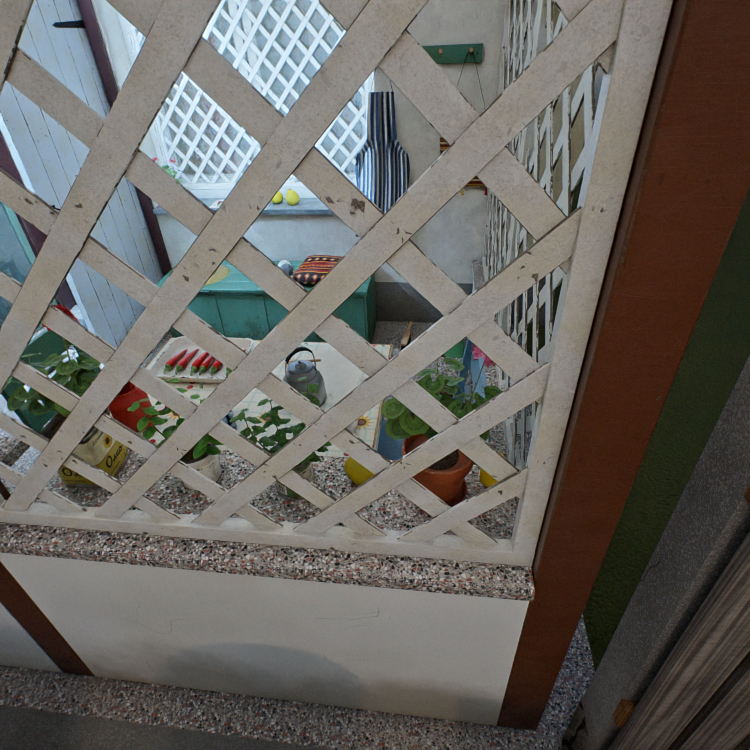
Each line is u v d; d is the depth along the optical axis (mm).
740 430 671
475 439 893
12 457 1436
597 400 749
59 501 1166
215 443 1192
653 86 539
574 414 793
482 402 1011
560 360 754
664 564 872
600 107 570
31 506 1199
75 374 1202
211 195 3315
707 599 756
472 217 3008
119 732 1524
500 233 2310
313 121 609
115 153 661
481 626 1170
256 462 1001
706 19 474
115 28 2763
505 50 2440
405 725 1508
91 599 1330
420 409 867
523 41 1874
